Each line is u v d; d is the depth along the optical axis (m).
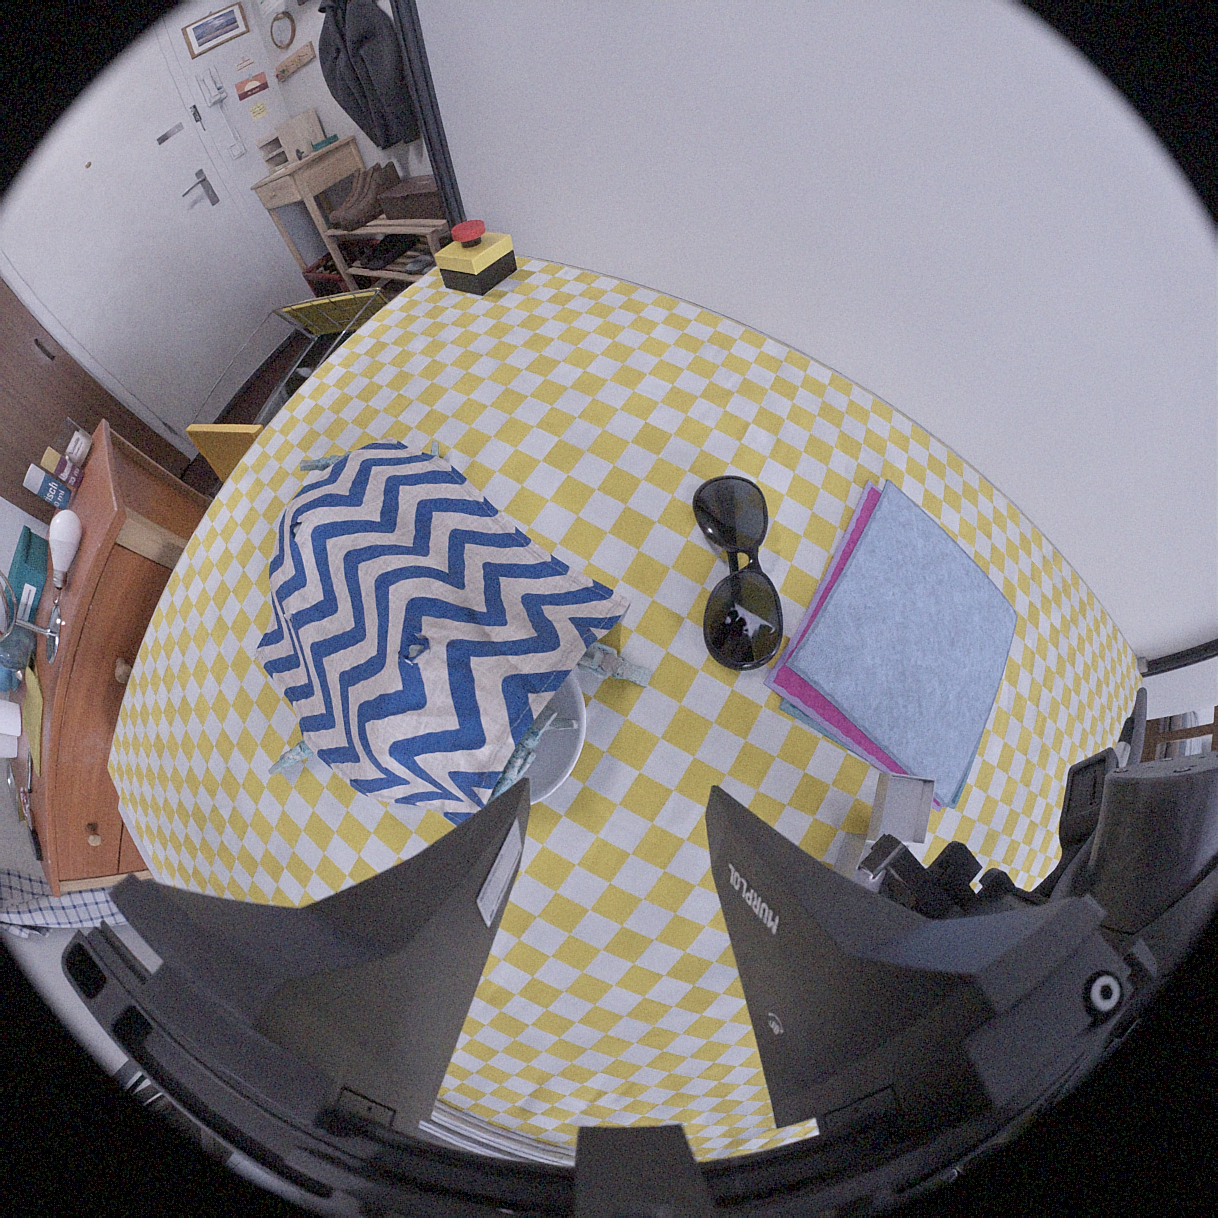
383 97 0.514
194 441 0.730
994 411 0.247
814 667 0.248
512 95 0.205
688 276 0.350
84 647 0.218
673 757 0.241
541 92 0.197
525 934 0.200
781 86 0.126
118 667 0.269
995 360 0.210
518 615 0.242
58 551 0.181
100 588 0.238
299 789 0.230
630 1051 0.157
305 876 0.205
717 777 0.236
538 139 0.254
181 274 0.715
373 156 0.829
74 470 0.246
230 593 0.283
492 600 0.246
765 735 0.243
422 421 0.332
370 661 0.206
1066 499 0.233
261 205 0.841
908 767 0.223
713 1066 0.145
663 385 0.337
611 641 0.267
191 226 0.608
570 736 0.233
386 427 0.332
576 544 0.290
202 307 0.908
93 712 0.233
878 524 0.285
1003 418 0.243
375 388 0.351
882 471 0.308
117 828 0.248
